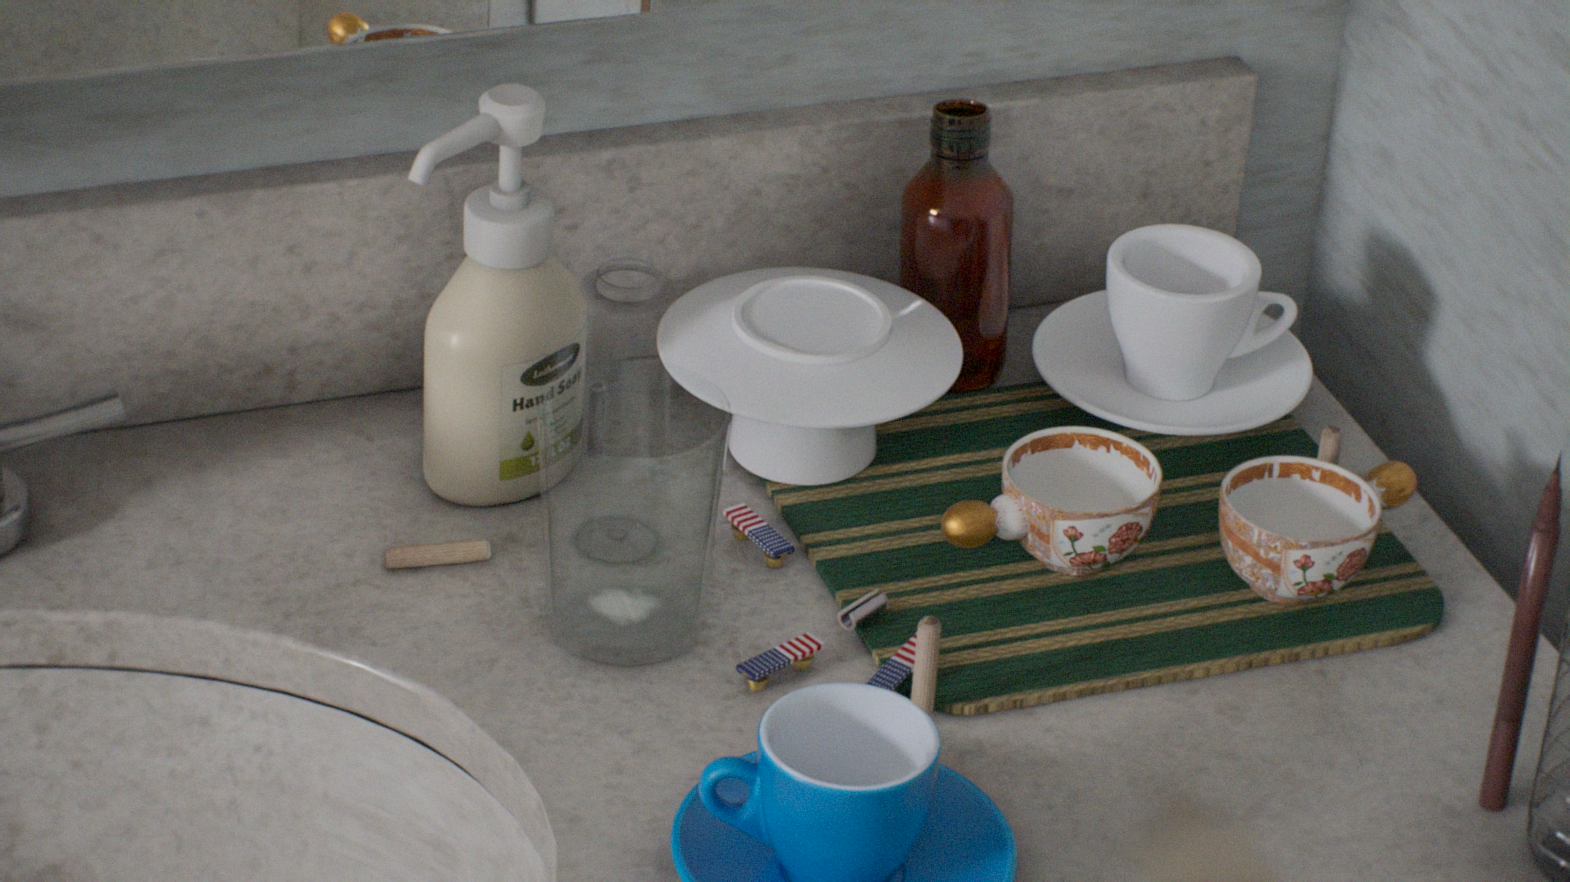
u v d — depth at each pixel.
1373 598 1.511
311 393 1.588
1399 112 1.661
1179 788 1.409
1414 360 1.678
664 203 1.598
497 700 1.429
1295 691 1.463
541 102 1.471
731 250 1.622
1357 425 1.625
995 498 1.495
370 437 1.572
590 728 1.418
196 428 1.570
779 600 1.493
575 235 1.592
